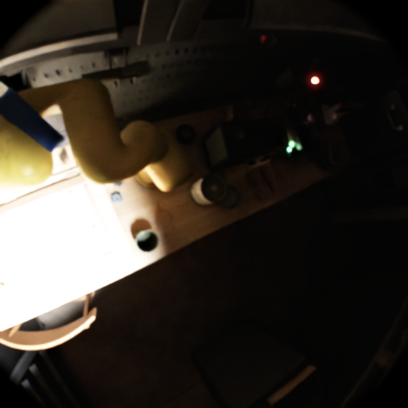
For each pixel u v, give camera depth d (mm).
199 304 1890
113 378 1591
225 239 2033
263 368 1279
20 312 691
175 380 1752
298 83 905
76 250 763
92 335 1580
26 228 712
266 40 554
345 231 2601
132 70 463
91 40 149
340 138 1327
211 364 1496
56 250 740
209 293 1931
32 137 299
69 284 759
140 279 1745
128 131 403
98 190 807
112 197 818
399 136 1051
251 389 1164
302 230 2357
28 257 704
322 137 1266
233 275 2026
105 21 142
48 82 445
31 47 129
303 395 1151
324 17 228
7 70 162
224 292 1980
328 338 1744
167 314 1790
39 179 316
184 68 619
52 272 720
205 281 1928
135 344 1679
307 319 2062
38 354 1183
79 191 784
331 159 1206
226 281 1997
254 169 1028
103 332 1609
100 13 137
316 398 1178
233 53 631
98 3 131
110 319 1637
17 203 688
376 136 1164
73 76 465
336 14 232
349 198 2682
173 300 1818
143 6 167
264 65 779
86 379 1523
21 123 286
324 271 2420
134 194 868
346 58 957
